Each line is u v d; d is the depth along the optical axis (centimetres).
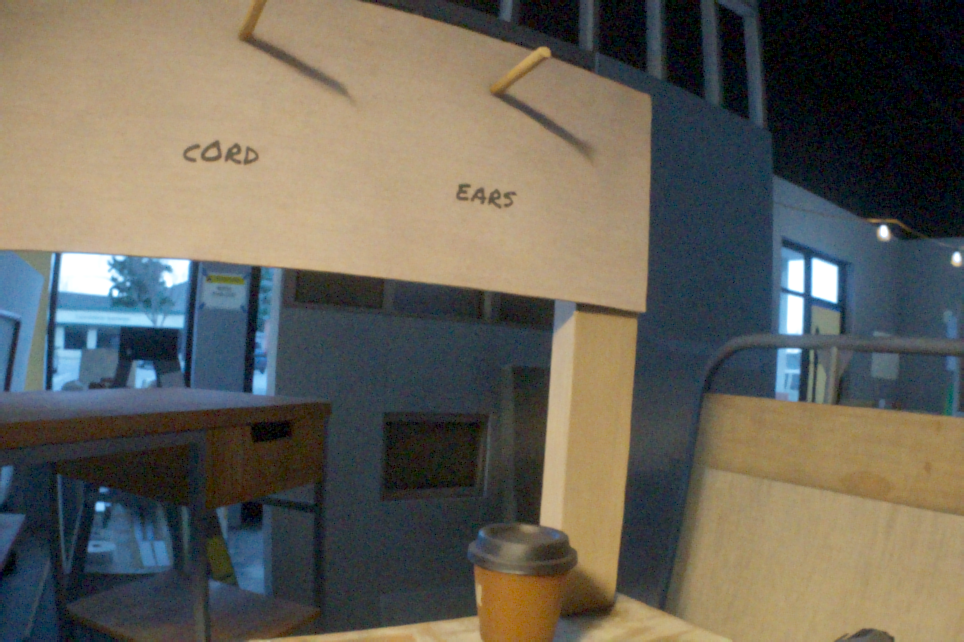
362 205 55.5
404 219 57.6
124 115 43.9
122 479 119.6
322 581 156.5
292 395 201.8
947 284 762.9
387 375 218.0
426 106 57.7
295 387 202.1
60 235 42.4
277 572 202.3
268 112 50.2
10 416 75.6
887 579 98.4
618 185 70.1
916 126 680.9
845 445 112.5
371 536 218.8
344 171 54.3
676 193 281.2
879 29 489.7
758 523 124.8
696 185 287.8
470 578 240.1
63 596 126.8
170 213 47.0
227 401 133.1
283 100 50.8
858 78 604.5
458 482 241.1
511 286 63.9
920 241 797.3
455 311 241.3
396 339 218.7
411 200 57.8
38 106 39.8
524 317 246.3
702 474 141.7
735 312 306.5
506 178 62.7
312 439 148.8
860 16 477.7
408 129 57.0
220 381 384.0
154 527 292.4
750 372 315.5
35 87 39.4
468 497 238.8
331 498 210.7
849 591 104.5
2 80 37.6
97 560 227.6
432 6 215.3
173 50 45.2
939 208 765.8
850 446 111.5
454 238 60.4
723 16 533.9
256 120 49.8
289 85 50.9
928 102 609.3
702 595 133.5
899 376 833.4
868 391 782.7
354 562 216.1
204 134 47.7
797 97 671.9
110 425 89.4
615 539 75.0
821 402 748.1
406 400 222.2
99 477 121.7
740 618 124.0
